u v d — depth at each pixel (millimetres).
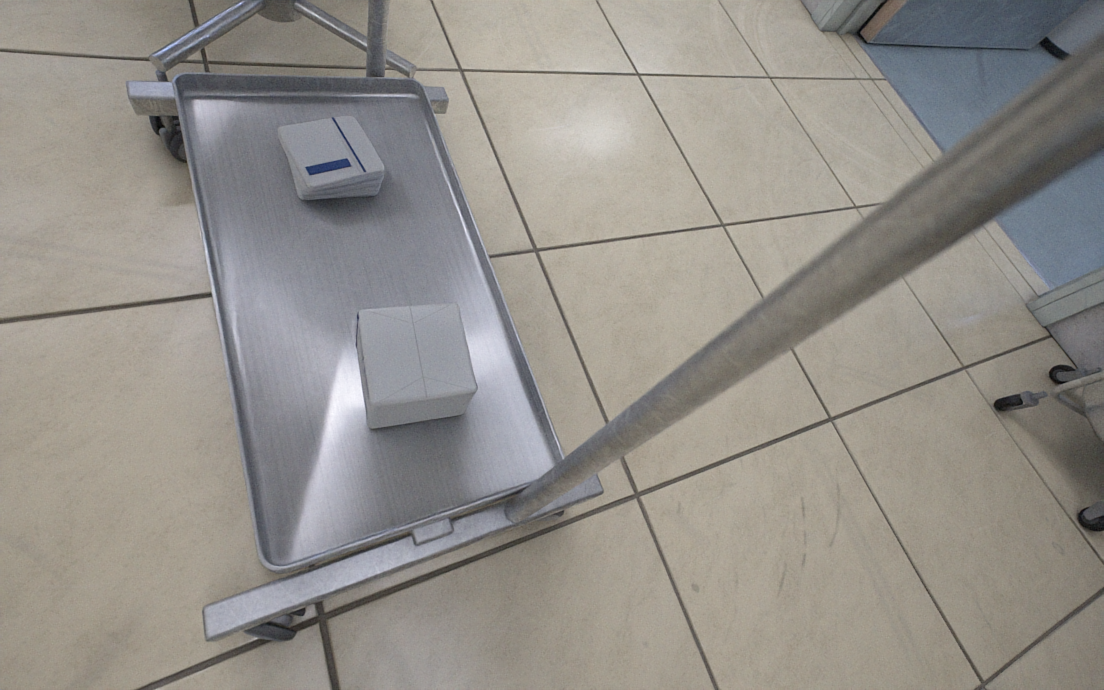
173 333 685
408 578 646
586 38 1248
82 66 809
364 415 581
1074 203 1664
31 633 530
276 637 544
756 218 1155
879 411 1019
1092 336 1252
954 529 949
